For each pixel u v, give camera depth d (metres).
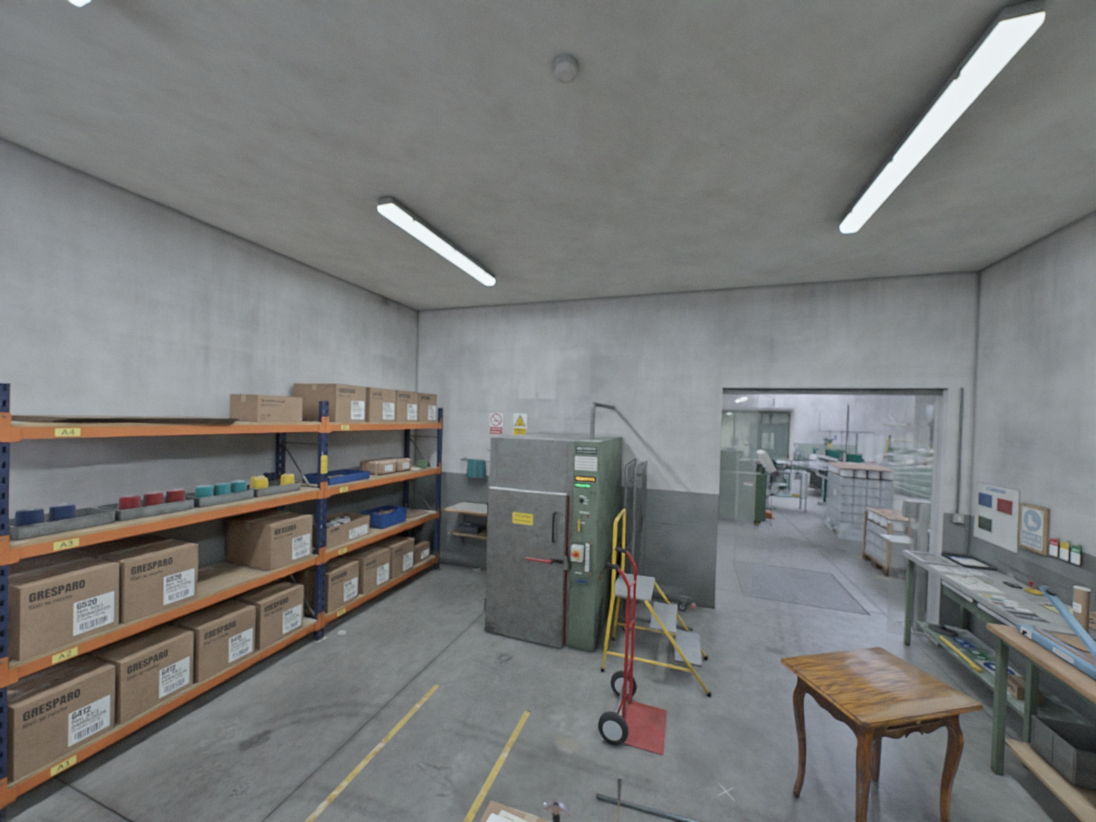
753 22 1.476
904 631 3.856
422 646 3.588
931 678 2.131
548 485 3.719
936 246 3.250
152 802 2.105
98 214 2.622
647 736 2.630
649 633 3.915
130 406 2.802
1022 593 2.940
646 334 4.701
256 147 2.260
